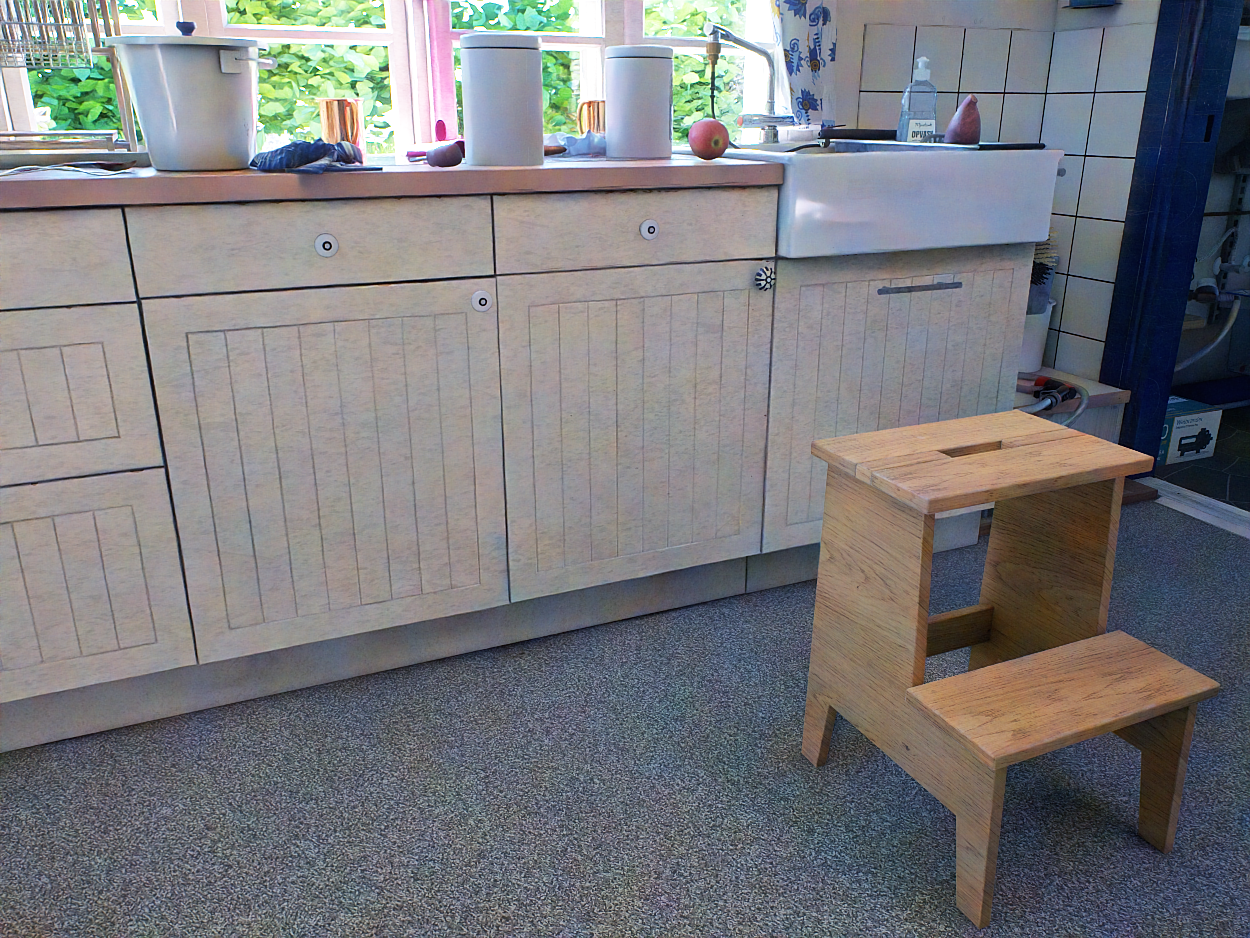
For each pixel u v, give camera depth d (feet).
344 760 4.889
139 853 4.275
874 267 5.981
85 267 4.283
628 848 4.308
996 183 6.021
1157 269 7.947
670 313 5.523
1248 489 8.427
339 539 5.130
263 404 4.765
